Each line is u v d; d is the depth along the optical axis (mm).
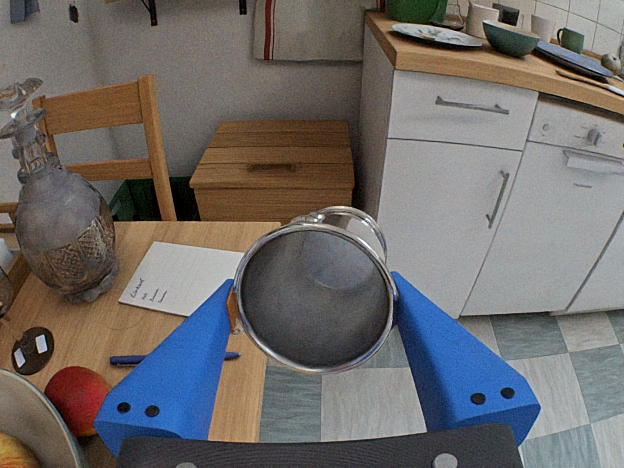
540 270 1015
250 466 72
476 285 1061
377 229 226
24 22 680
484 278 1040
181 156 1451
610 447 836
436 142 746
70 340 360
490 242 932
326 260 231
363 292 223
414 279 1033
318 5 1033
